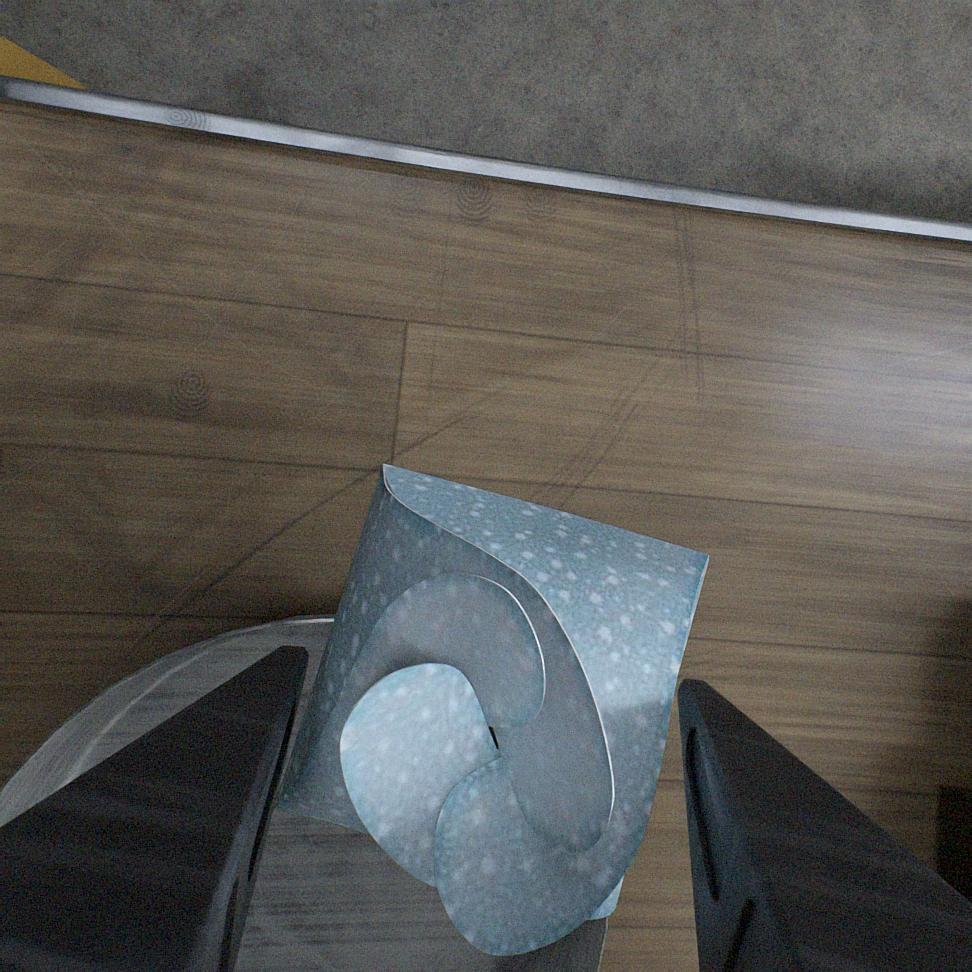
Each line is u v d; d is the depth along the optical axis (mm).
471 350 290
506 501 185
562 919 143
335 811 171
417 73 1286
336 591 289
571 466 298
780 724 316
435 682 140
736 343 304
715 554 308
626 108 1336
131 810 117
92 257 271
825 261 307
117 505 277
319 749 165
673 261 298
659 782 311
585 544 180
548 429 296
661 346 300
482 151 1308
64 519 275
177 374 277
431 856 145
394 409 288
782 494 310
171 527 280
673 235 298
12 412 271
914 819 327
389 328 285
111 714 264
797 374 308
